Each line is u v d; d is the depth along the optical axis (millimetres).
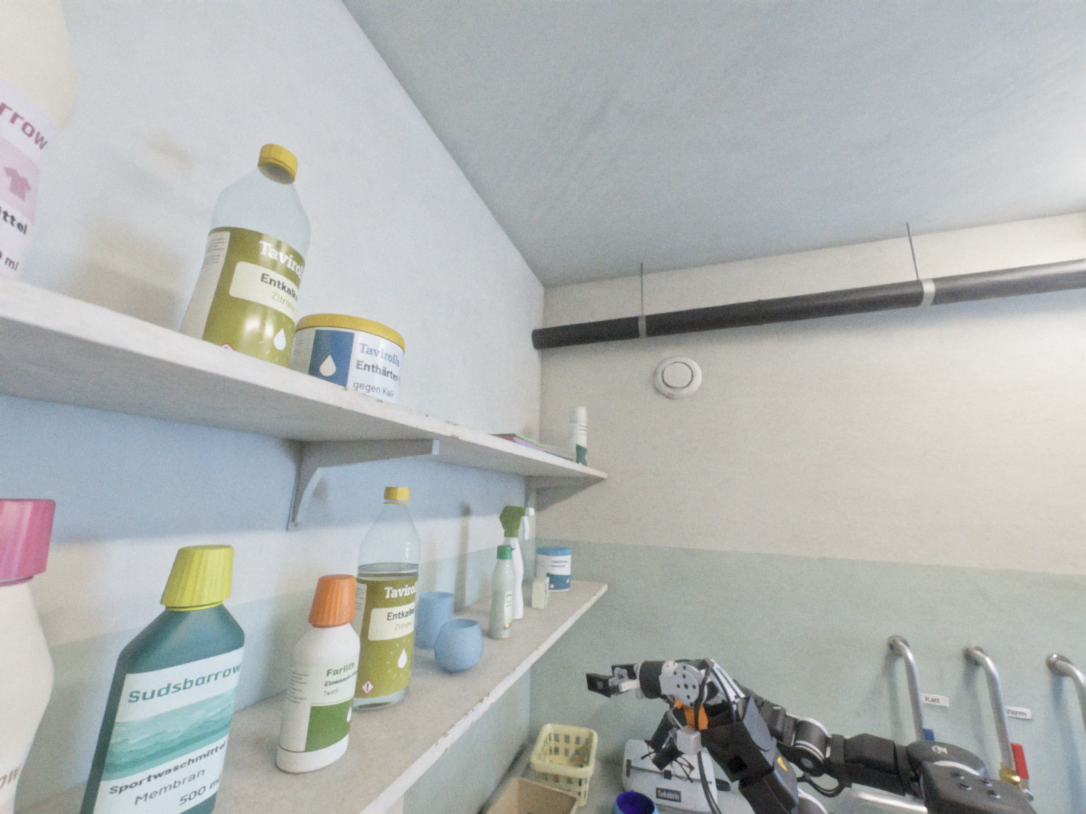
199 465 461
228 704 341
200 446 463
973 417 1097
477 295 1100
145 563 412
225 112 506
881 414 1166
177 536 438
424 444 519
